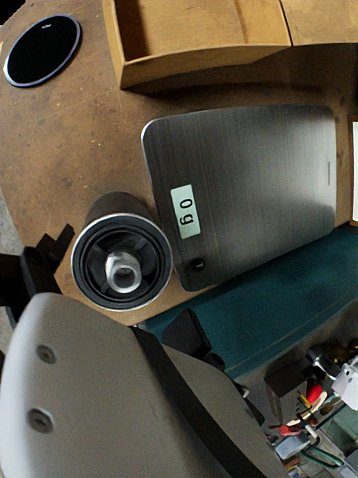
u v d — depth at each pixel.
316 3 0.142
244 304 0.382
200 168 0.255
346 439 1.065
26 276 0.059
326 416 0.701
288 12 0.156
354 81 0.342
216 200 0.281
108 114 0.200
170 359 0.079
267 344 0.309
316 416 0.619
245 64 0.247
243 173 0.284
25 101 0.136
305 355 0.363
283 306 0.364
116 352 0.060
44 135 0.169
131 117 0.214
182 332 0.149
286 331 0.322
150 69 0.164
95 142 0.205
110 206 0.169
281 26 0.172
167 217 0.258
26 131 0.153
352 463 0.875
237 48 0.169
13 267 0.057
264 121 0.268
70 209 0.218
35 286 0.057
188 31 0.191
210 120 0.236
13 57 0.090
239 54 0.193
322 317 0.330
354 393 0.326
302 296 0.375
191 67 0.204
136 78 0.176
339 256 0.447
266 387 0.340
